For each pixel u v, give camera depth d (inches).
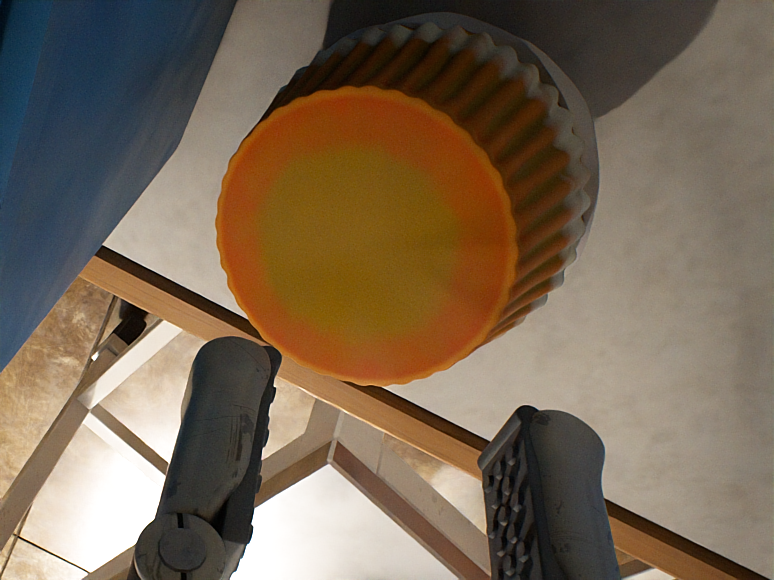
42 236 4.81
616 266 7.98
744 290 7.80
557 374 8.76
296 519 15.62
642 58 7.01
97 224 6.22
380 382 6.71
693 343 8.20
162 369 50.54
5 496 38.07
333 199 6.24
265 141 6.30
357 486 14.78
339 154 6.08
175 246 9.20
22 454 58.38
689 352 8.25
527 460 5.31
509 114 5.94
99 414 43.33
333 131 6.04
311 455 15.29
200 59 7.03
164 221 9.07
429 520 15.67
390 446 48.86
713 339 8.12
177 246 9.19
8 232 2.51
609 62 7.09
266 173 6.41
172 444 53.76
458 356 6.30
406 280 6.24
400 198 6.00
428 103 5.65
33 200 4.27
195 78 7.26
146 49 5.03
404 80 5.81
